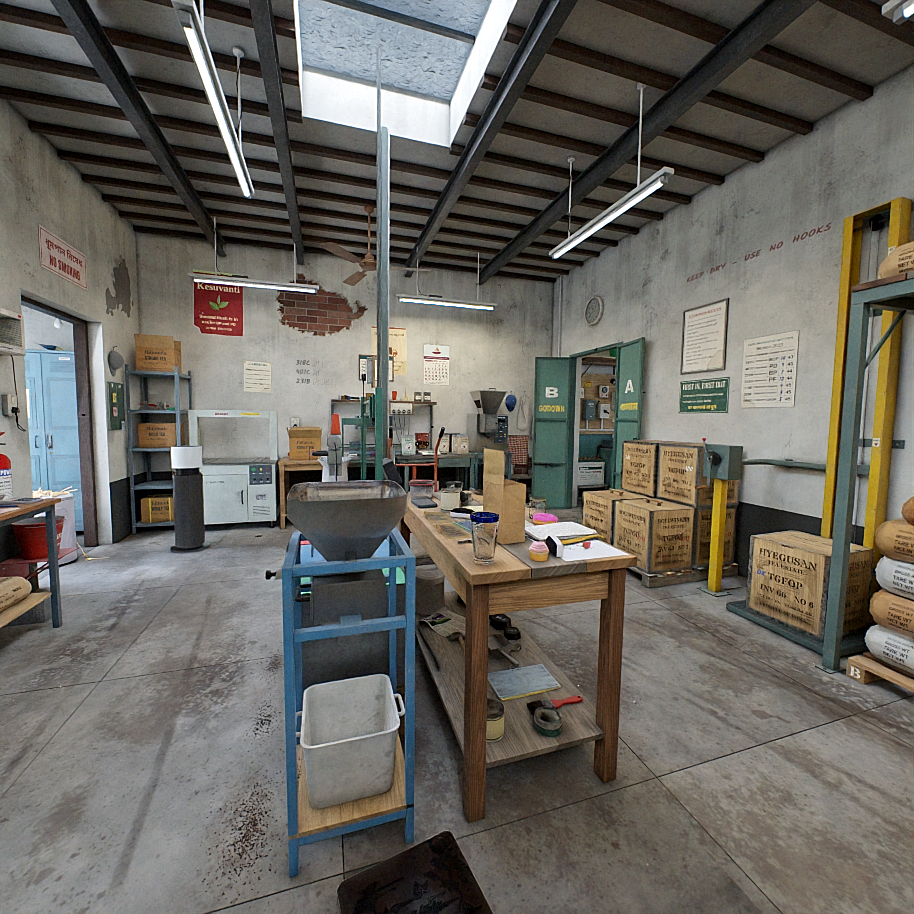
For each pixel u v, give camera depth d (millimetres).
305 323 5039
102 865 1111
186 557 3577
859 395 1931
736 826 1244
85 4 1954
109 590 2879
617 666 1371
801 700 1816
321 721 1382
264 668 2012
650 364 4214
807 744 1566
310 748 1115
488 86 2449
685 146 3034
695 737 1599
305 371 5069
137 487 4235
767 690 1883
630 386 4402
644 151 3099
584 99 2602
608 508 3499
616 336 4703
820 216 2740
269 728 1623
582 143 2993
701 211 3616
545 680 1645
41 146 2953
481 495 2374
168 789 1347
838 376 2572
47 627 2362
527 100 2617
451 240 4707
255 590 2917
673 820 1263
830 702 1803
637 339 4227
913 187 2296
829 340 2702
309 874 1101
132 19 2092
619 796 1344
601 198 3771
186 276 4624
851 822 1256
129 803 1294
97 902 1025
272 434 4670
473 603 1197
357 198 3802
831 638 2030
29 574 2581
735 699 1821
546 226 3915
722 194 3421
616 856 1156
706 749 1540
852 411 1940
